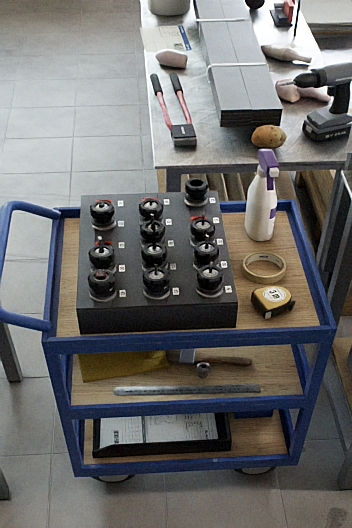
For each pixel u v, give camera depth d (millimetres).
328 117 1952
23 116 3525
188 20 2582
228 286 1431
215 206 1626
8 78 3815
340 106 1946
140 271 1461
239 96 1997
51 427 2170
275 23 2557
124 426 1944
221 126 1985
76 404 1635
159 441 1910
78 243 1652
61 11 4474
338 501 1996
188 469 1871
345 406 2028
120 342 1419
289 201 1746
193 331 1424
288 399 1631
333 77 1843
